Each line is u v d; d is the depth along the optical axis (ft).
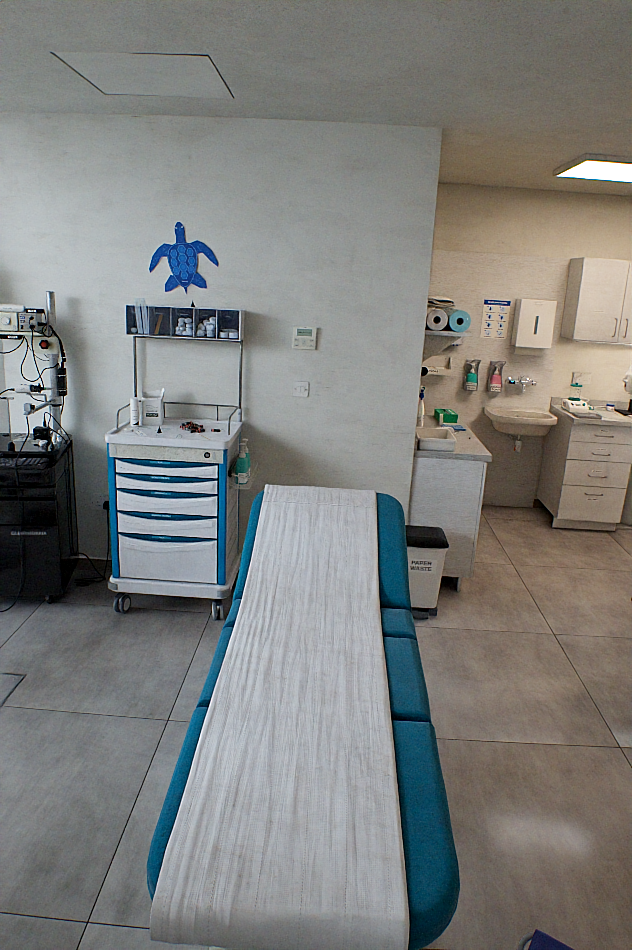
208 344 11.809
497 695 9.758
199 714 5.792
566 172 13.145
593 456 16.148
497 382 17.309
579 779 8.076
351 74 8.175
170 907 4.030
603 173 12.932
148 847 6.774
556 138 10.809
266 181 10.997
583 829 7.285
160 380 12.024
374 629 7.328
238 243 11.299
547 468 17.617
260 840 4.517
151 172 11.016
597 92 8.178
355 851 4.477
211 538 11.122
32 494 10.821
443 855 4.511
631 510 17.219
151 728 8.632
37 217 11.283
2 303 11.725
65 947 5.634
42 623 11.046
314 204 11.075
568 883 6.572
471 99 8.936
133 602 11.961
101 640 10.651
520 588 13.386
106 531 12.909
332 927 4.011
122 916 5.978
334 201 11.050
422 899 4.179
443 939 5.929
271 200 11.081
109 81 8.939
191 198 11.115
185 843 4.464
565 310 16.836
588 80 7.746
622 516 17.361
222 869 4.285
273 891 4.164
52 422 12.322
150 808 7.297
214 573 11.262
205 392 12.058
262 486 12.529
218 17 6.518
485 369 17.470
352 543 8.755
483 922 6.114
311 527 8.975
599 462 16.185
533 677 10.263
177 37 7.130
